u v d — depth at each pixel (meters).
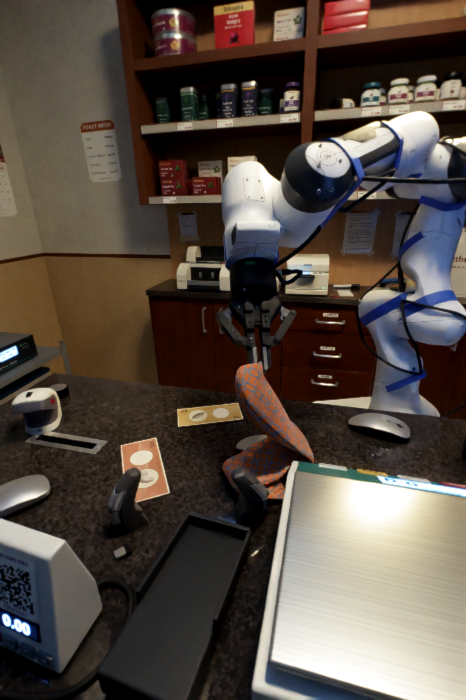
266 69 1.530
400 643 0.261
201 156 1.820
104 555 0.447
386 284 1.769
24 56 1.865
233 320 1.821
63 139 1.982
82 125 1.925
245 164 0.575
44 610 0.316
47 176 2.091
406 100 1.370
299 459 0.582
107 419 0.733
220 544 0.440
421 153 0.655
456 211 0.773
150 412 0.755
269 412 0.517
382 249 1.772
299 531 0.351
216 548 0.434
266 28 1.551
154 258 2.118
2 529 0.328
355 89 1.554
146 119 1.653
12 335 1.812
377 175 0.544
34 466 0.604
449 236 0.781
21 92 1.941
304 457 0.585
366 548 0.333
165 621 0.346
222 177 1.747
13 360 1.721
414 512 0.370
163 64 1.482
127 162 1.941
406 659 0.252
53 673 0.335
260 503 0.471
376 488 0.402
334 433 0.674
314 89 1.382
